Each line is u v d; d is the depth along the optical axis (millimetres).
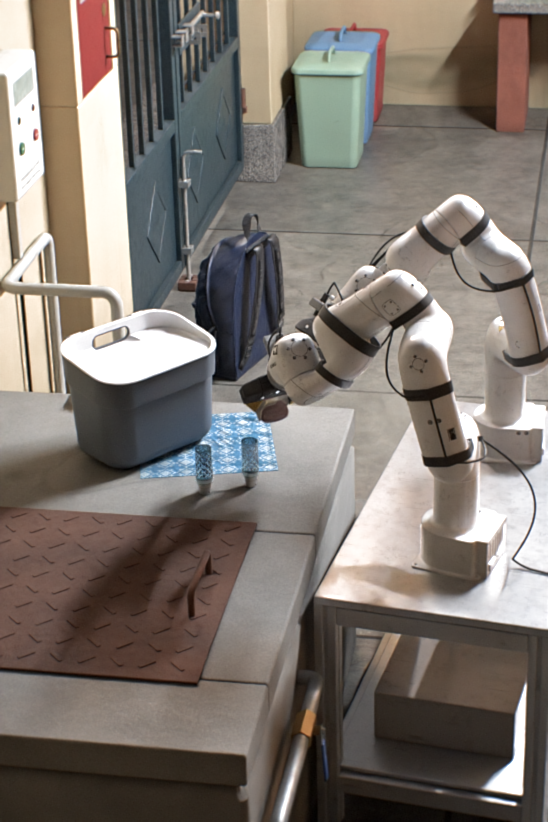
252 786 2824
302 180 6876
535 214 6477
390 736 3464
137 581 3202
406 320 3130
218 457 3629
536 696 3195
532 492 3238
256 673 2948
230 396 5197
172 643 3022
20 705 2885
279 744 3060
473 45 7566
